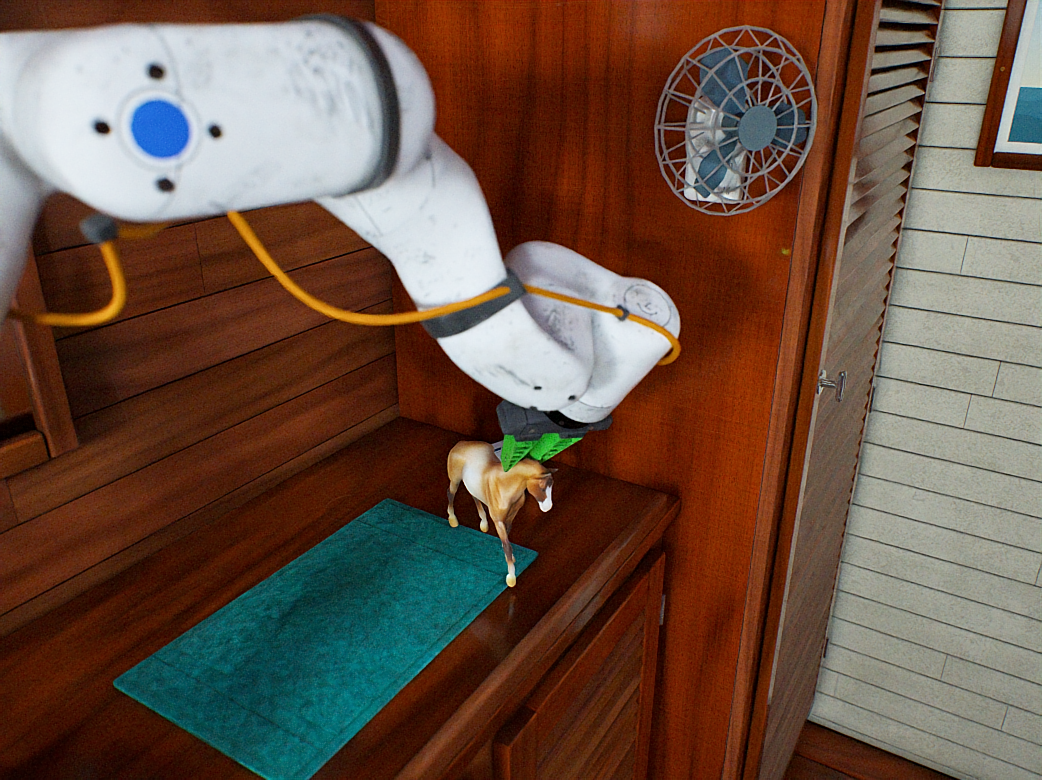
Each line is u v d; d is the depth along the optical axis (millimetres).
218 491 1071
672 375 1073
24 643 852
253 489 1123
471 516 1079
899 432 1579
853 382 1307
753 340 999
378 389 1307
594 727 1034
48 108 347
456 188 546
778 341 983
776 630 1174
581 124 1022
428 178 529
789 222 930
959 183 1387
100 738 738
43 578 889
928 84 1302
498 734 831
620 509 1096
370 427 1309
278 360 1112
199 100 369
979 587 1599
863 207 1061
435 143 537
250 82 382
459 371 1263
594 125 1013
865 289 1235
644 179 1003
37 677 807
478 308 563
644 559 1109
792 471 1079
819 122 879
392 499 1118
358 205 521
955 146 1373
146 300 924
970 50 1317
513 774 838
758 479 1058
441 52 1091
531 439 825
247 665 818
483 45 1056
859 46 875
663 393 1089
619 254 1054
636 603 1062
